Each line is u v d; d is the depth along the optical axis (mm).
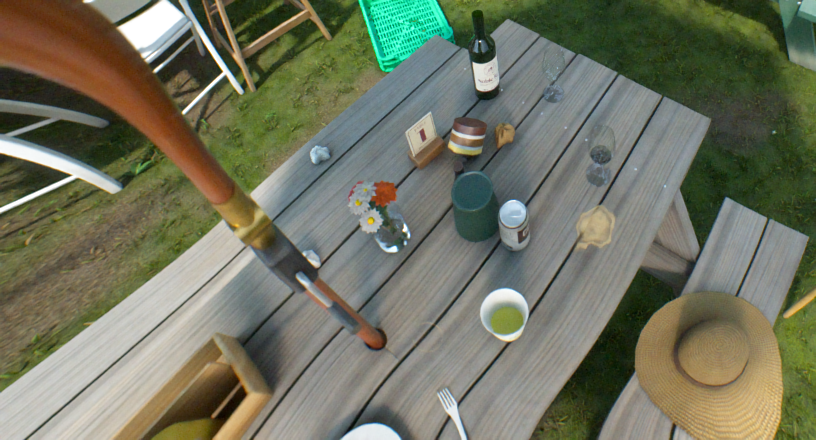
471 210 970
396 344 871
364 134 1604
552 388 813
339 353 841
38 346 1549
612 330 1541
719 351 995
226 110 2218
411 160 1193
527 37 1535
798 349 1425
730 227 1356
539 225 1080
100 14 314
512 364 853
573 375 1418
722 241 1325
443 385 810
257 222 497
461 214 990
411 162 1201
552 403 1340
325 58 2494
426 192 1140
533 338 897
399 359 846
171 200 1817
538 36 1541
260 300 907
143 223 1753
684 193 1929
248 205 488
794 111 2229
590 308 944
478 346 881
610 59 2481
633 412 980
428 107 1328
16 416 1101
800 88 2333
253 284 932
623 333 1531
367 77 2397
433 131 1196
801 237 1312
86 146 2034
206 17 2712
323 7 2801
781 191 1921
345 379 807
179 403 731
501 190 1144
